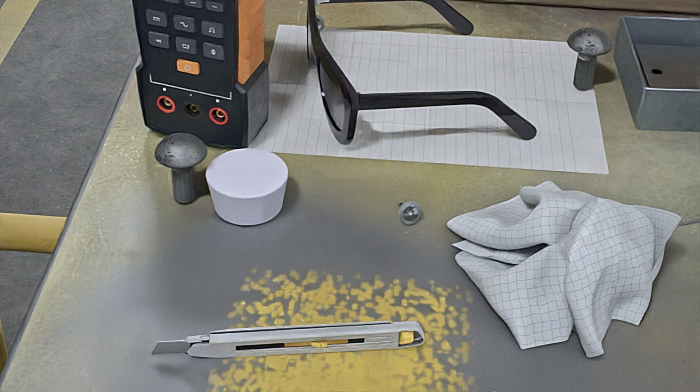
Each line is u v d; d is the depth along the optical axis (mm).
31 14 2686
